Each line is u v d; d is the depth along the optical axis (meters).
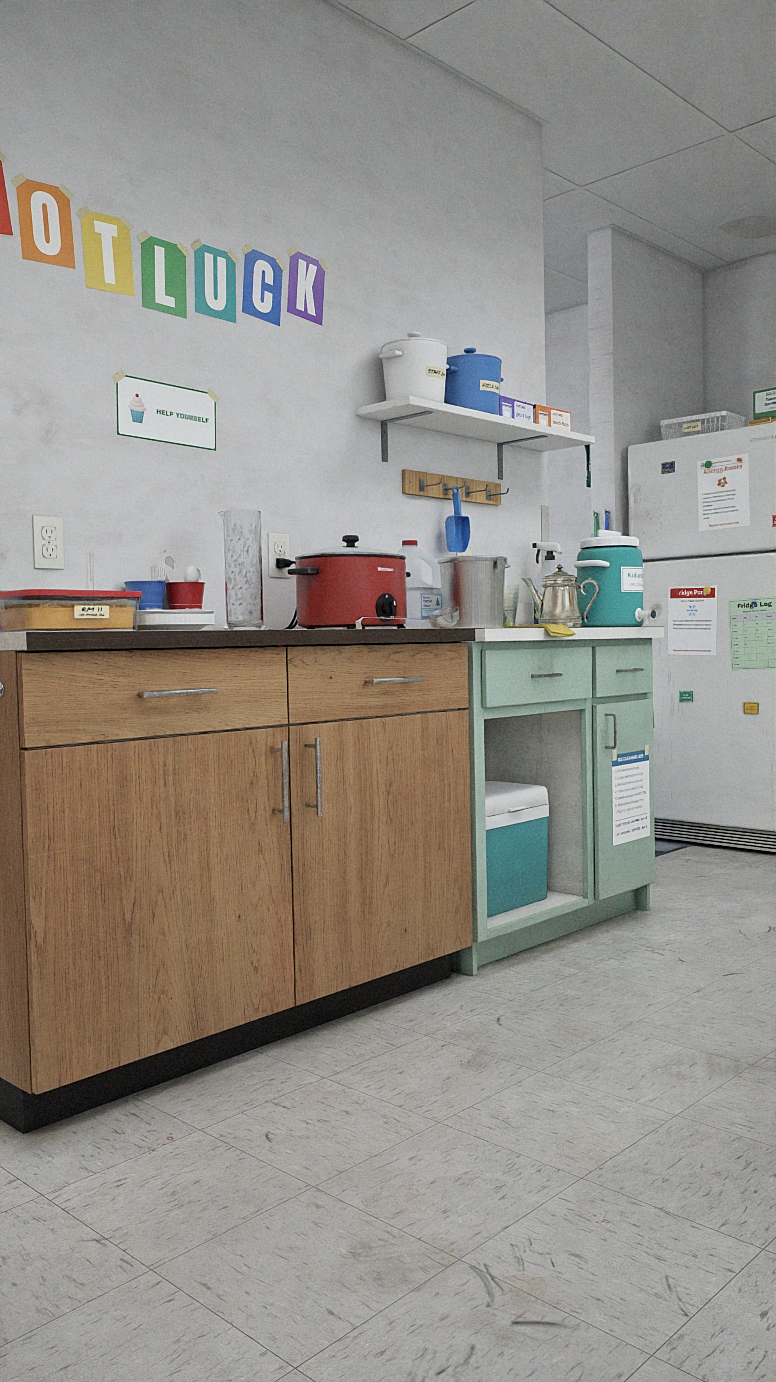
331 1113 1.990
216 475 2.653
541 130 3.606
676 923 3.256
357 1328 1.365
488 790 3.074
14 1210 1.669
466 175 3.328
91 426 2.403
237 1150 1.852
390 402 2.900
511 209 3.493
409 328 3.150
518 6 2.937
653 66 3.262
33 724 1.860
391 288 3.093
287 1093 2.083
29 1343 1.349
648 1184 1.708
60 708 1.896
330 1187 1.720
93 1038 1.952
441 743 2.636
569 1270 1.480
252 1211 1.652
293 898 2.296
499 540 3.469
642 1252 1.520
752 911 3.378
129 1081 2.089
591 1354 1.306
